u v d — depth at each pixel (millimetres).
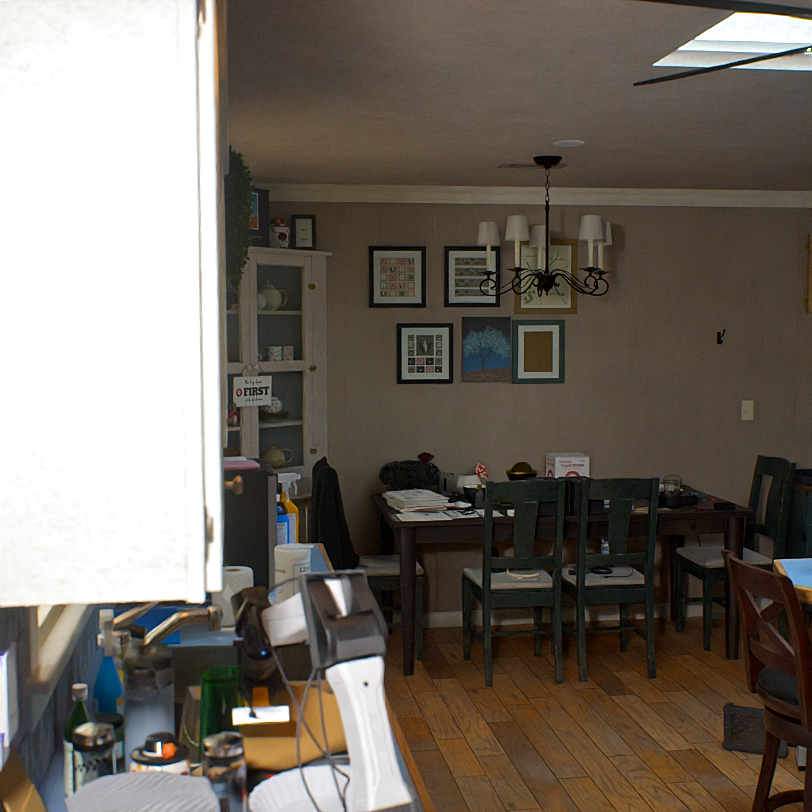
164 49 1265
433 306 6337
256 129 4448
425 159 5263
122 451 1288
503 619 6504
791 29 3436
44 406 1272
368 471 6345
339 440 6309
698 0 1973
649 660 5504
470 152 5057
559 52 3217
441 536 5535
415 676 5548
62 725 2190
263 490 3215
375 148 4933
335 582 1613
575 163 5411
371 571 5768
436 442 6391
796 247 6627
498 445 6445
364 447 6333
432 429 6382
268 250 5862
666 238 6508
